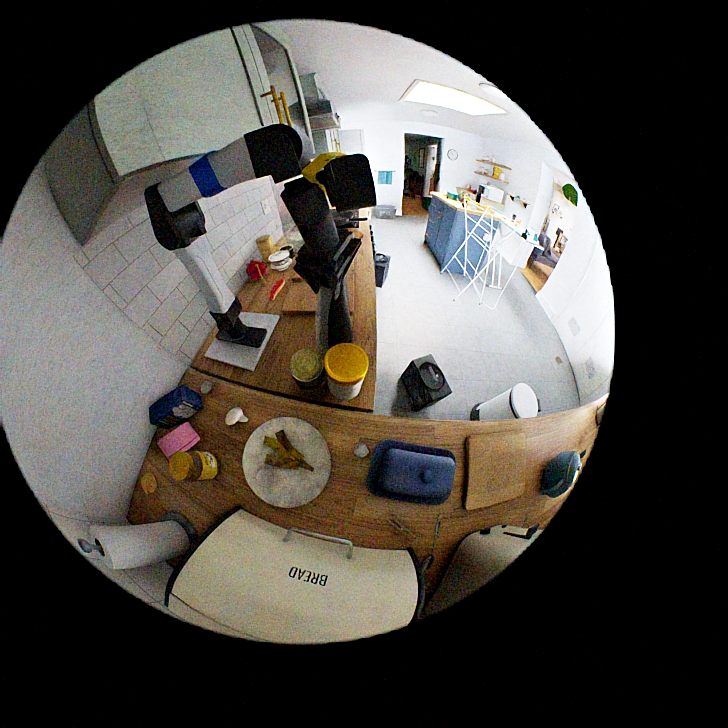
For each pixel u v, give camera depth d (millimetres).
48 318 133
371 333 480
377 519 206
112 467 235
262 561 128
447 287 1687
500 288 1461
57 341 157
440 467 199
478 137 1125
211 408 428
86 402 215
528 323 1074
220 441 366
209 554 119
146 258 352
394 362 1309
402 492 198
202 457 287
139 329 368
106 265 251
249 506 260
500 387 888
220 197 553
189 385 490
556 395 535
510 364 950
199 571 84
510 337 1087
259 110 226
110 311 284
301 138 118
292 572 113
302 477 285
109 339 286
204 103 117
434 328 1405
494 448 197
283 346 515
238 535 172
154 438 385
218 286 375
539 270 1456
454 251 1605
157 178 165
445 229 1586
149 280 375
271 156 132
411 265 2064
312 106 451
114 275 277
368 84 625
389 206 3309
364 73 439
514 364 931
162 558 102
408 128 1760
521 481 112
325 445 312
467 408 913
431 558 107
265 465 311
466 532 116
